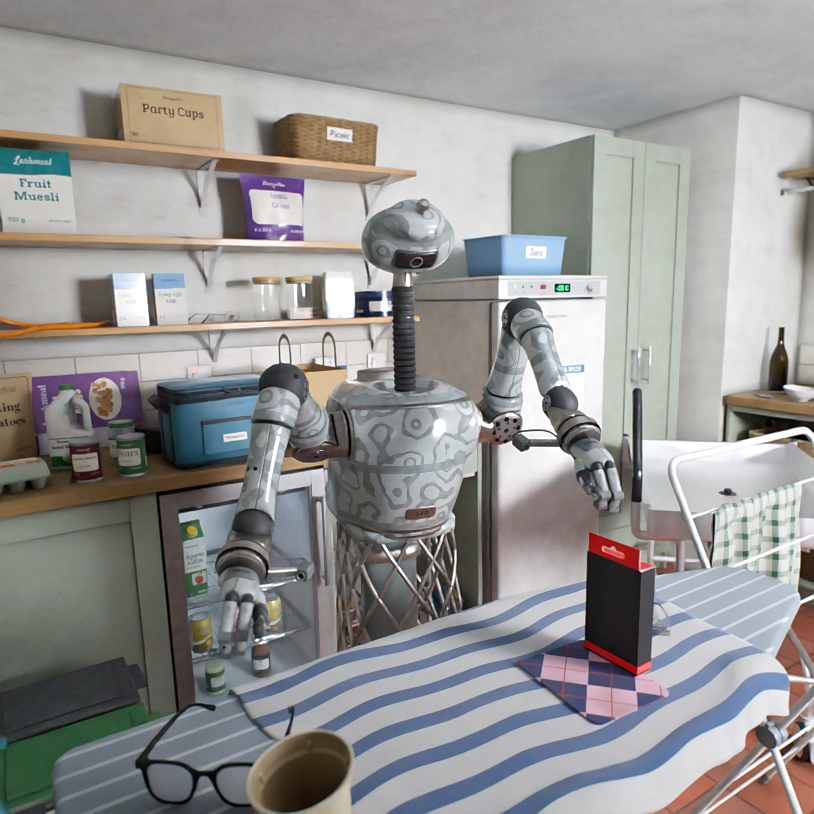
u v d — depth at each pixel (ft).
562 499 8.502
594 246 8.756
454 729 2.436
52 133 6.679
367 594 4.631
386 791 2.131
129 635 5.959
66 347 7.017
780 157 9.763
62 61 6.639
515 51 7.259
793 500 5.001
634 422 6.332
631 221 9.077
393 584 4.627
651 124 10.291
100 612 5.795
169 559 6.048
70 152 6.489
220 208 7.674
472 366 8.056
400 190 8.916
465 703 2.586
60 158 6.184
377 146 8.642
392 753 2.314
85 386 7.093
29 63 6.494
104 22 6.282
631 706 2.534
